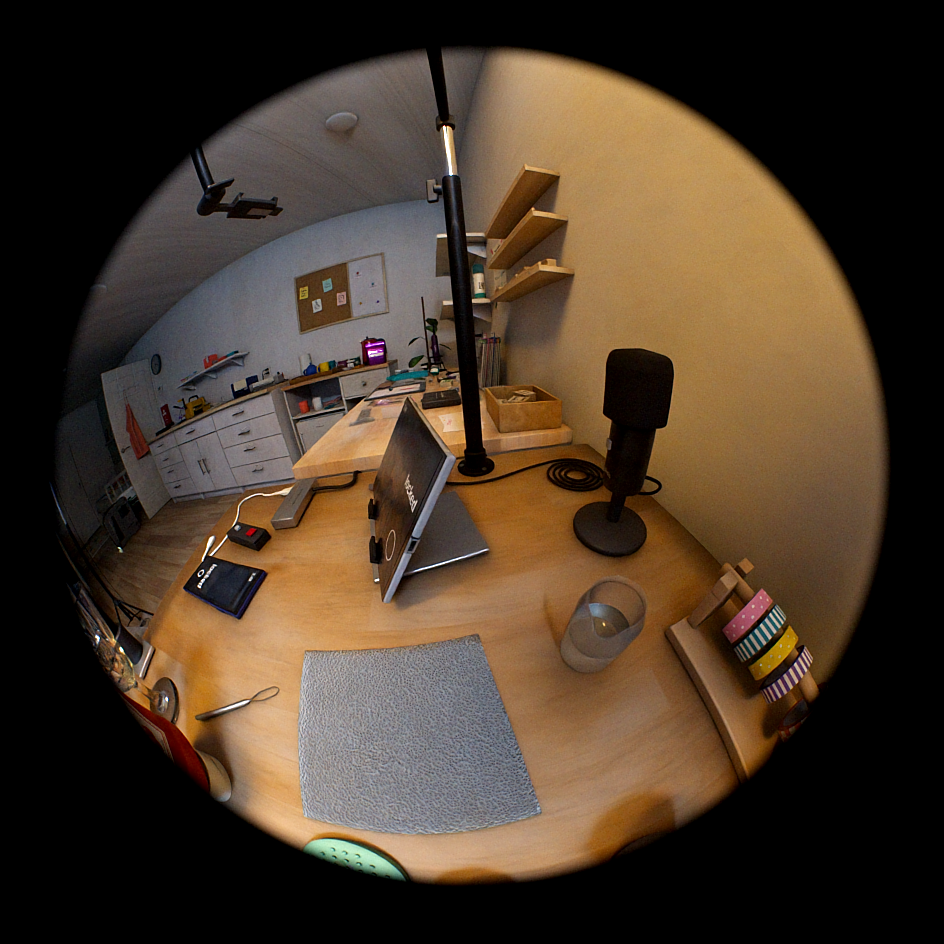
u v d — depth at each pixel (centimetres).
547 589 20.2
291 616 17.6
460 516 29.7
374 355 170.1
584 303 36.9
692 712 6.8
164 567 88.4
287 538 27.7
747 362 12.3
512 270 65.9
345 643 16.0
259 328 170.1
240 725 6.4
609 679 11.9
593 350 38.6
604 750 7.2
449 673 14.0
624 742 7.2
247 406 152.3
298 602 19.2
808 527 7.0
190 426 143.6
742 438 14.8
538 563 23.0
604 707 10.1
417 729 10.1
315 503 35.0
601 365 37.4
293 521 29.2
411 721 10.6
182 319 129.9
